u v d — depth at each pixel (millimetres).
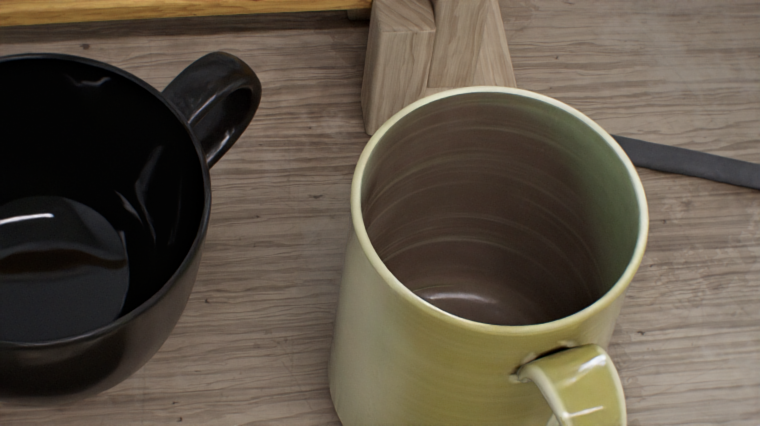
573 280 554
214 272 596
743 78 662
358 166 490
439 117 513
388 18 588
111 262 584
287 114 636
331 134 632
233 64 567
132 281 579
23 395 525
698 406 580
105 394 566
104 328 499
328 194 617
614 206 511
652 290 605
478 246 573
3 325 569
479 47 608
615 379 466
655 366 587
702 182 633
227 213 610
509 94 510
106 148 577
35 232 588
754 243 619
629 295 603
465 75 619
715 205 627
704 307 602
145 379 570
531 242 561
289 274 597
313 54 653
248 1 603
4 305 574
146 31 653
